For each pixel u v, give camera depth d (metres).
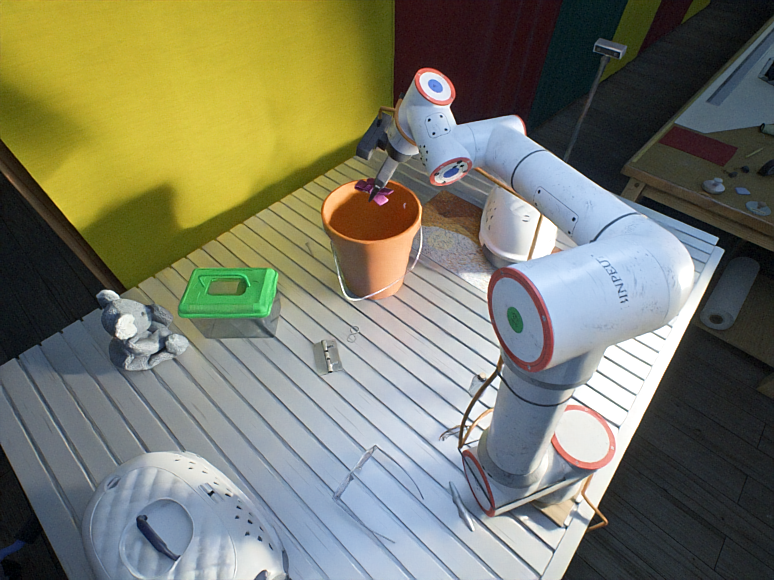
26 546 1.554
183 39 1.104
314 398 0.979
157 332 1.032
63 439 0.914
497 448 0.606
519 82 2.695
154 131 1.188
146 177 1.249
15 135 0.963
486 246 1.165
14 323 2.214
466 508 0.832
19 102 0.936
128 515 0.620
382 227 1.197
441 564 0.777
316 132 1.646
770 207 1.597
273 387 0.997
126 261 1.344
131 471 0.669
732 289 2.031
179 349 1.026
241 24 1.205
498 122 0.689
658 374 1.027
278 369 1.042
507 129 0.668
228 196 1.491
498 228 1.112
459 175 0.711
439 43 1.895
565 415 0.722
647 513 1.634
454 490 0.827
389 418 0.948
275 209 1.431
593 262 0.391
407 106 0.704
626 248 0.405
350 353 1.059
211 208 1.473
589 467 0.665
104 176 1.158
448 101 0.684
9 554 1.537
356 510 0.825
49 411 0.968
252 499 0.837
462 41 2.005
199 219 1.467
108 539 0.601
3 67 0.887
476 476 0.696
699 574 1.505
